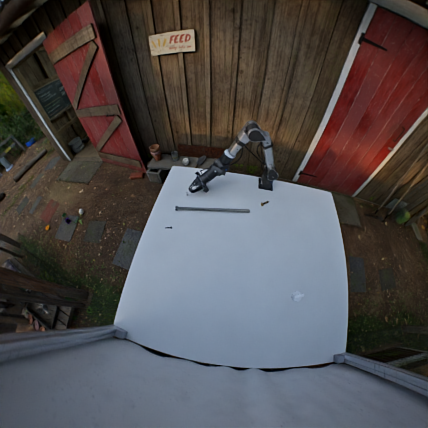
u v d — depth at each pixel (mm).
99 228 1648
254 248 720
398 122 761
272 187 909
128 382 228
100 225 1669
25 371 102
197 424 141
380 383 175
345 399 166
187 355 476
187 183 935
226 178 953
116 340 457
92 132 1716
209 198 874
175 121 1593
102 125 1529
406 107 619
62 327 865
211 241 743
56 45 630
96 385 172
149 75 1128
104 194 1929
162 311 575
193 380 325
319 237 735
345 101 902
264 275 651
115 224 1682
